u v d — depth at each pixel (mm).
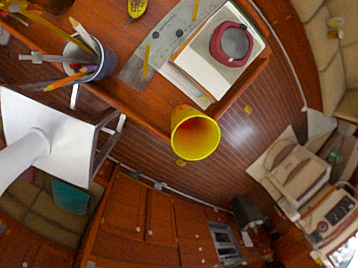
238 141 1274
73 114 332
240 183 1625
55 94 806
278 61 909
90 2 152
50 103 307
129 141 1116
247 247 1411
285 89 1053
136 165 1249
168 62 228
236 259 1028
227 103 274
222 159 1358
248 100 1072
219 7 179
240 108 1101
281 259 1669
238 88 265
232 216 1942
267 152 1426
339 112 725
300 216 1137
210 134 226
